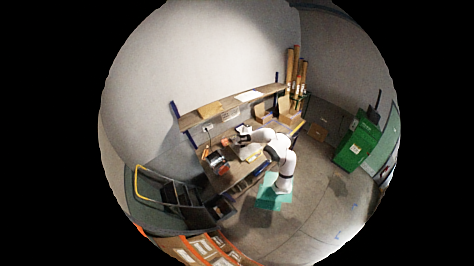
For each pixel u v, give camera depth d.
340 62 1.107
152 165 0.826
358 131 1.026
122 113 0.364
